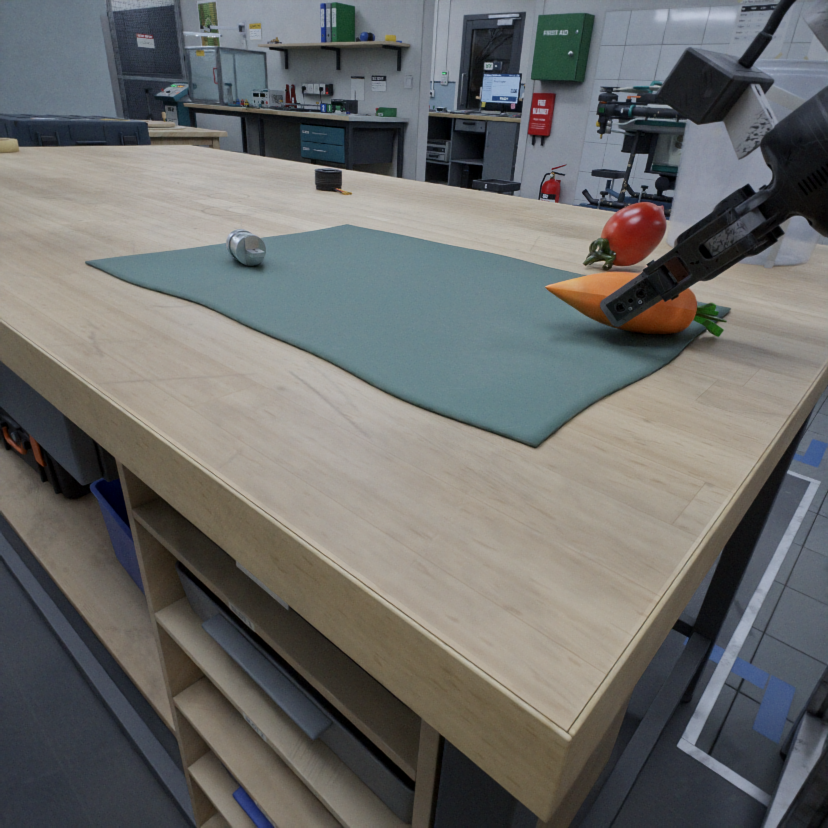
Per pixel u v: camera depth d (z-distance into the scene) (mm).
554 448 286
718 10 3577
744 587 1432
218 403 310
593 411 324
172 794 778
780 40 3428
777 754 1058
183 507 284
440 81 8595
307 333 399
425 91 5204
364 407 314
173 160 1355
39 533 1183
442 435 292
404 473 260
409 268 575
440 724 193
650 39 3866
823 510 1736
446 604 193
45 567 1104
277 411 305
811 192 311
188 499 277
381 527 227
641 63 3946
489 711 173
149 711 1070
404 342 397
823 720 967
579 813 952
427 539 222
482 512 238
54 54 2732
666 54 3833
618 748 1053
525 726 164
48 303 437
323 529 224
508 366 369
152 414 296
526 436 289
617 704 197
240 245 538
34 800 928
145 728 855
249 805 576
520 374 358
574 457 280
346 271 553
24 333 382
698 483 265
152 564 524
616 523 236
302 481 251
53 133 2380
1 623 1227
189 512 281
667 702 936
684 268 426
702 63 298
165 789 798
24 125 2300
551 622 189
